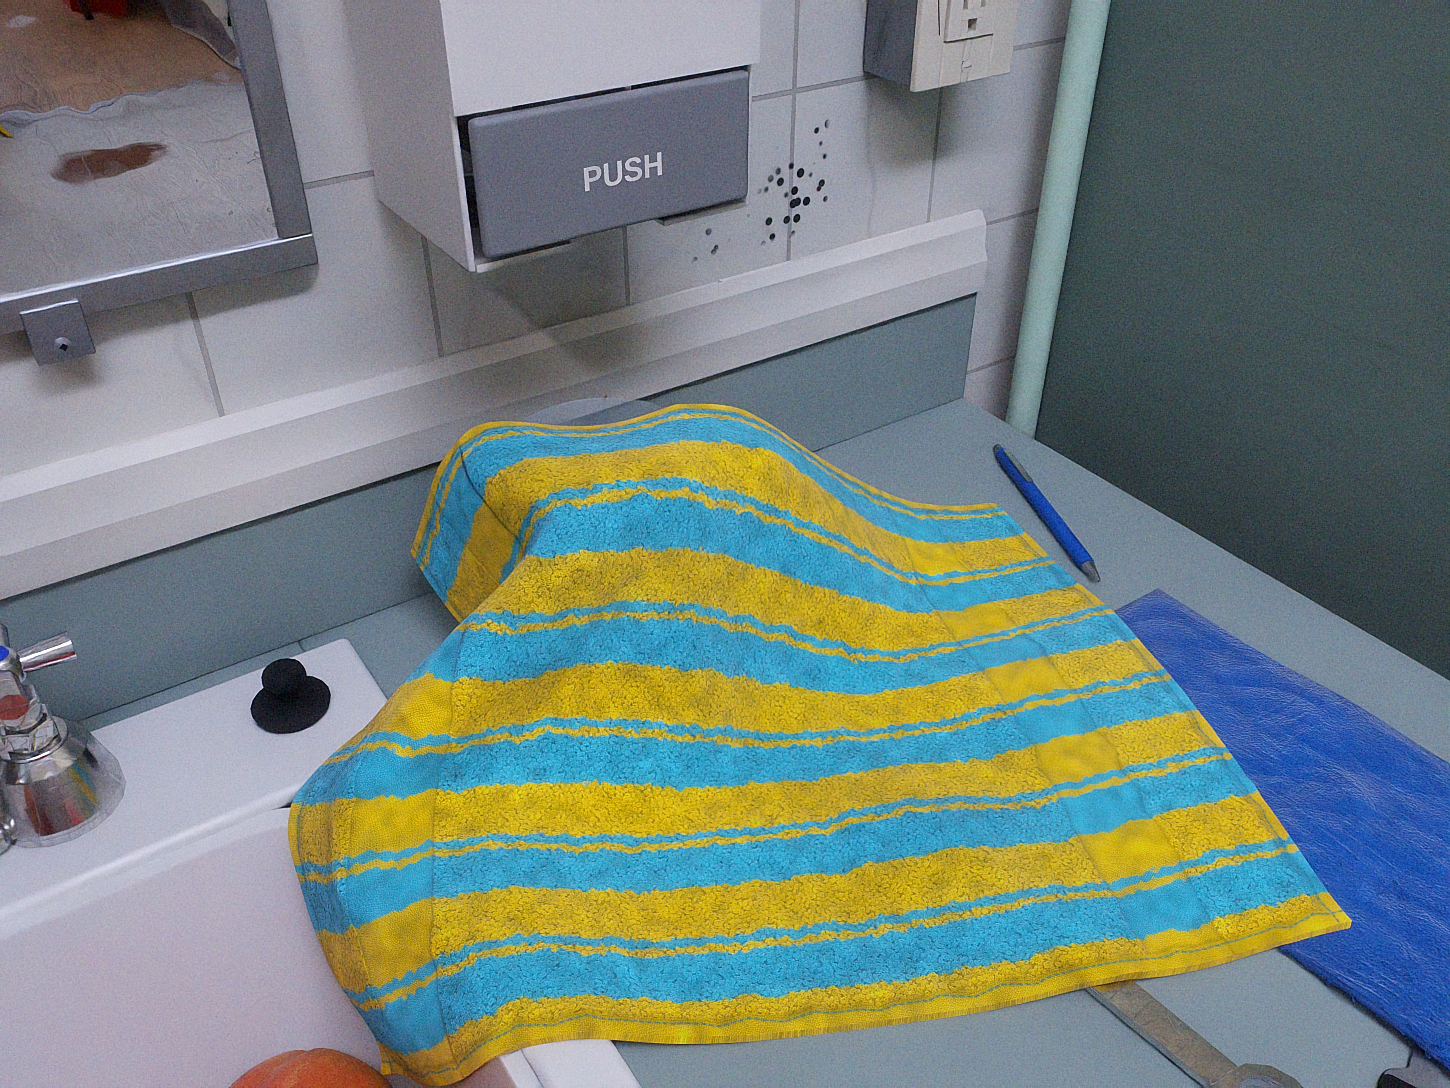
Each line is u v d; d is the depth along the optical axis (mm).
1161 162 715
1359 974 455
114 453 523
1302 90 630
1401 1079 424
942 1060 433
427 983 456
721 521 535
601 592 507
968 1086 425
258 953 528
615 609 516
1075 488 737
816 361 731
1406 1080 424
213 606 581
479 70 435
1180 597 650
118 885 489
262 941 527
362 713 562
